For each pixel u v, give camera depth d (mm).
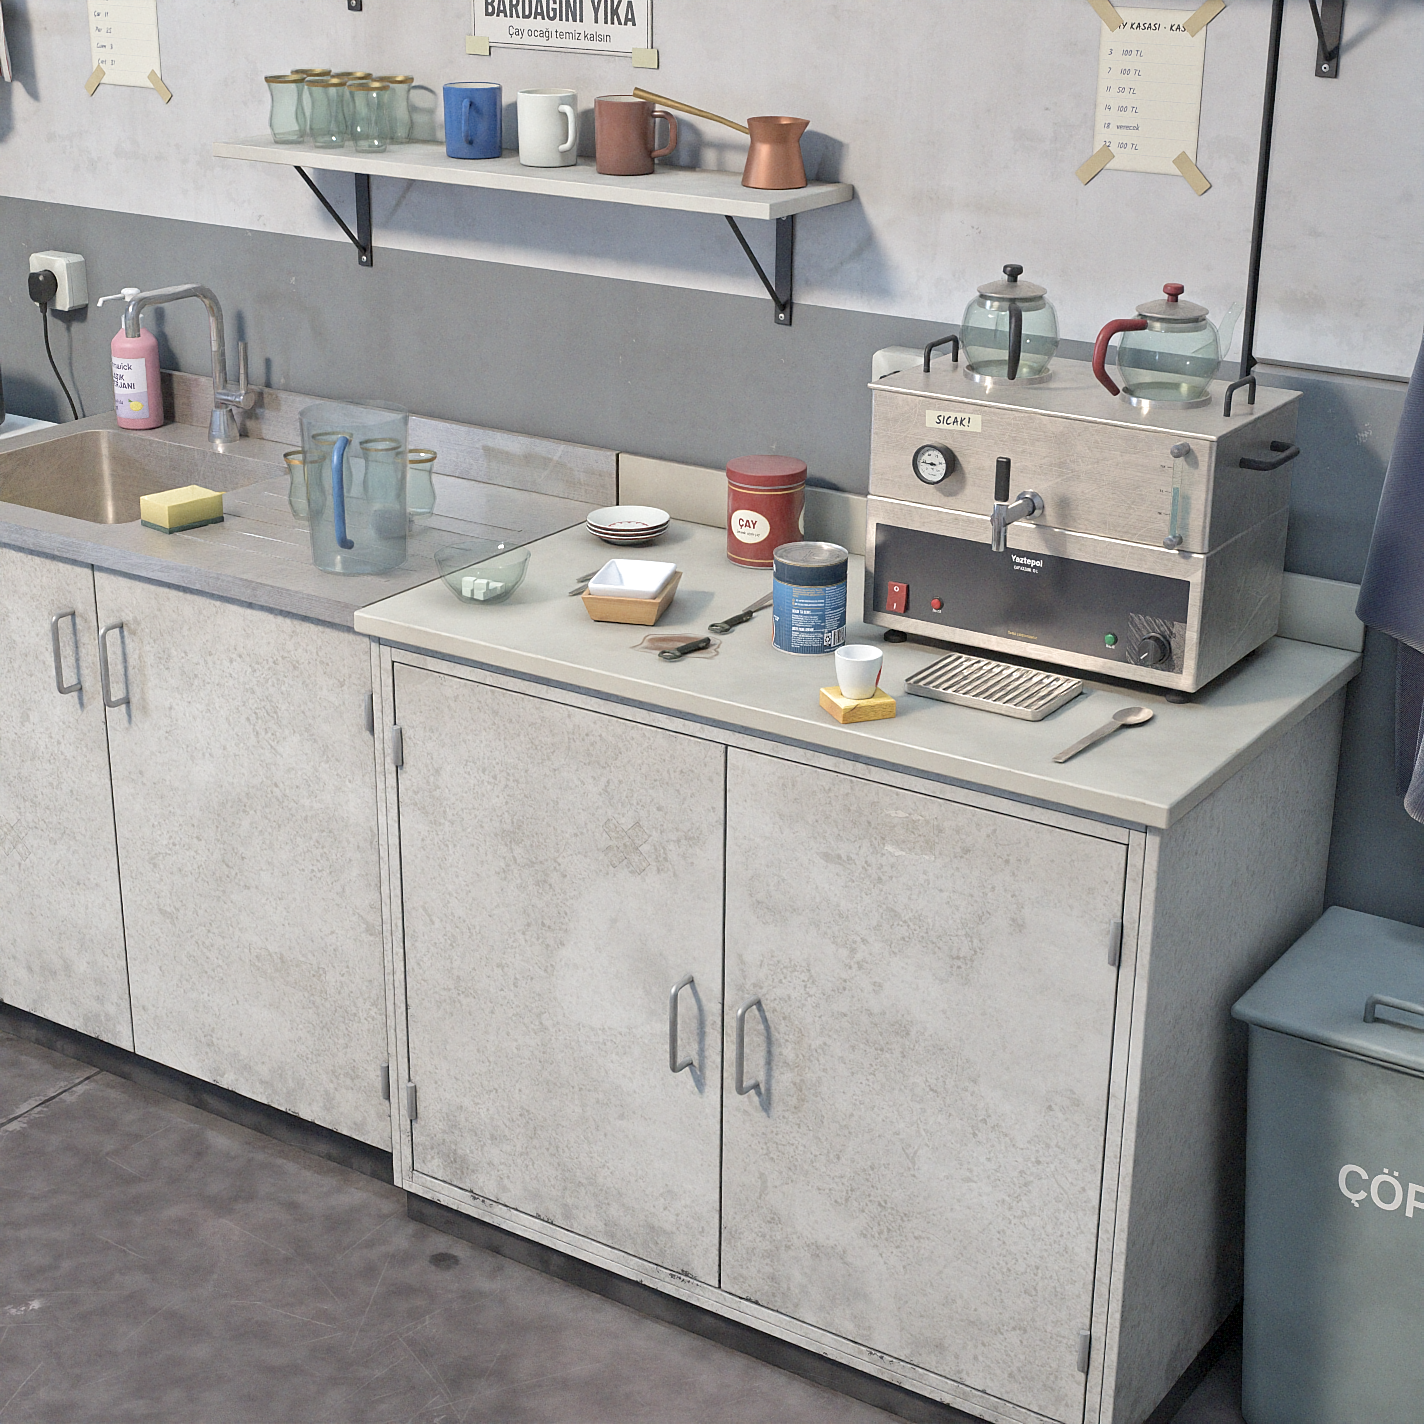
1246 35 2693
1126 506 2597
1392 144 2638
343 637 3009
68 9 3698
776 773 2667
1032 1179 2635
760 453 3224
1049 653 2703
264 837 3202
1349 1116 2629
